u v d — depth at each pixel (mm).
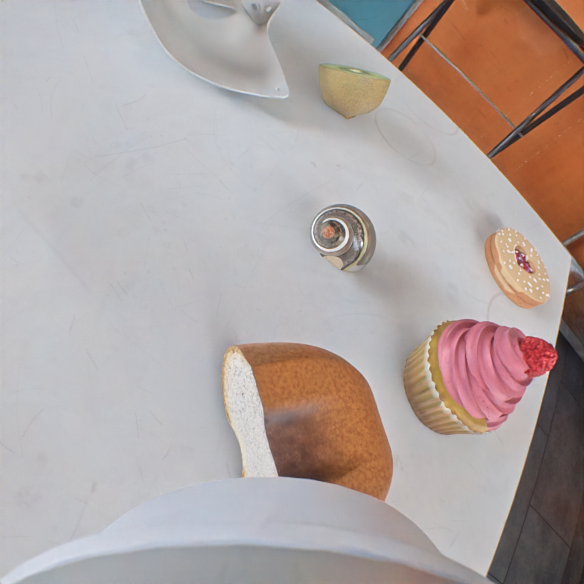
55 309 178
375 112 348
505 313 332
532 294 336
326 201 278
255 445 174
